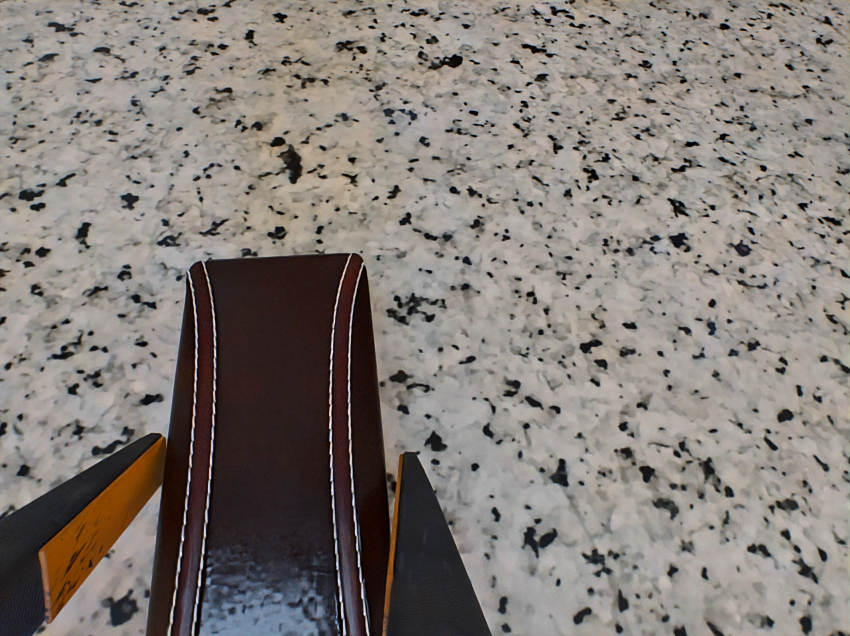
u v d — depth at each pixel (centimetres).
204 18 31.9
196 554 14.8
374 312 23.1
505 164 27.9
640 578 18.8
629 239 26.1
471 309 23.5
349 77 30.3
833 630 18.4
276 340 18.2
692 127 30.3
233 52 30.6
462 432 20.8
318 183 26.4
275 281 19.6
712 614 18.4
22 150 26.1
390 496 19.5
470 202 26.5
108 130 27.1
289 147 27.4
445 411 21.2
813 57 34.3
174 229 24.5
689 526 19.7
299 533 15.3
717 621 18.3
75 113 27.5
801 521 20.1
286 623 14.3
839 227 27.4
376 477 16.5
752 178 28.7
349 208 25.8
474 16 33.9
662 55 33.3
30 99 27.7
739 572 19.1
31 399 20.3
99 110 27.7
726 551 19.4
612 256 25.5
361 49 31.6
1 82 28.2
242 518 15.4
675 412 21.9
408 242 25.1
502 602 18.1
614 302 24.3
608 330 23.5
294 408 17.0
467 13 34.0
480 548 18.9
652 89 31.7
